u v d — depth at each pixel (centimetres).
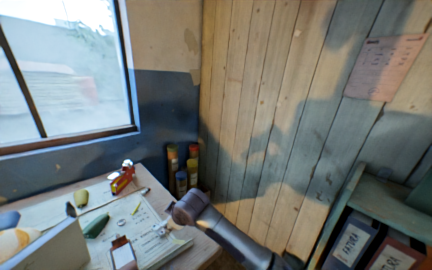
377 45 65.0
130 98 116.5
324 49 76.4
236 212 146.4
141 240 69.2
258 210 127.5
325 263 69.4
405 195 63.1
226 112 127.5
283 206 110.9
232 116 124.2
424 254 49.8
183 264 62.4
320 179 90.5
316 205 95.3
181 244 69.0
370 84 68.3
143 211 82.3
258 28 95.4
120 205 84.5
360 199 58.7
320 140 86.0
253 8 94.9
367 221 59.1
